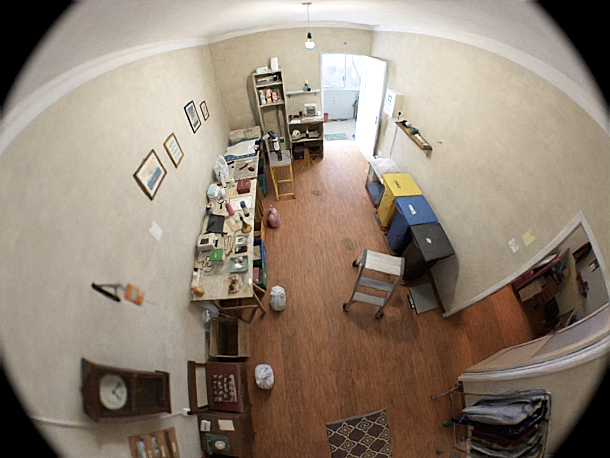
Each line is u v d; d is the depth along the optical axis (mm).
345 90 4540
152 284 1186
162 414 773
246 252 1950
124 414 425
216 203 2393
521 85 505
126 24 236
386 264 1785
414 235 1909
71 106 356
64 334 346
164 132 1410
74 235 538
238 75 2686
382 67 2217
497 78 695
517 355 1031
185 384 1192
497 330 1775
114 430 330
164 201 1466
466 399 1302
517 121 708
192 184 2015
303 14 1335
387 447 1232
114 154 828
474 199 1453
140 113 1021
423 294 2247
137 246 1081
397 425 1394
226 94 2949
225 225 2170
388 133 2937
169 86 1346
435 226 1950
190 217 1932
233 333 2171
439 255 1743
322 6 955
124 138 901
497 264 1219
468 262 1633
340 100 4801
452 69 1128
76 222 554
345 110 5081
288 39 2252
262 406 1662
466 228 1630
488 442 445
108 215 814
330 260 2686
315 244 2846
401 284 2379
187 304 1620
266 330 2194
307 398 1714
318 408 1637
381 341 2025
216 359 1875
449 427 1195
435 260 1804
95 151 651
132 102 893
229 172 2760
